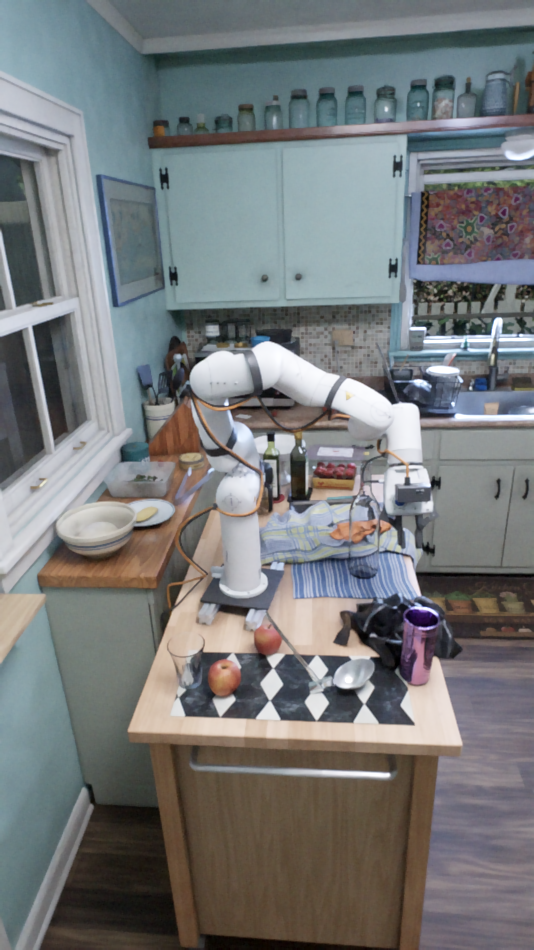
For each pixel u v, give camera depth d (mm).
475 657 2586
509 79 2769
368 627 1320
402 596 1451
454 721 1127
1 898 1449
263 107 2904
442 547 3073
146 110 2692
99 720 1838
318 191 2740
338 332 3260
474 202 2870
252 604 1443
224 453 1339
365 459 2920
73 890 1733
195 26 2436
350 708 1166
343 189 2728
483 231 2910
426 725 1121
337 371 3379
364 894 1379
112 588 1635
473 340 3271
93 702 1810
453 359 3276
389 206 2738
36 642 1632
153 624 1674
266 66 2836
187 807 1316
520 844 1806
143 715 1173
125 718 1825
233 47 2558
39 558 1651
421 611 1217
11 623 1308
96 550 1622
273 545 1703
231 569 1462
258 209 2794
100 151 2122
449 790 1987
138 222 2512
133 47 2498
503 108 2571
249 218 2813
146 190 2630
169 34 2520
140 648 1710
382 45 2762
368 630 1321
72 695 1807
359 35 2496
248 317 3305
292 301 2956
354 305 3228
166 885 1736
